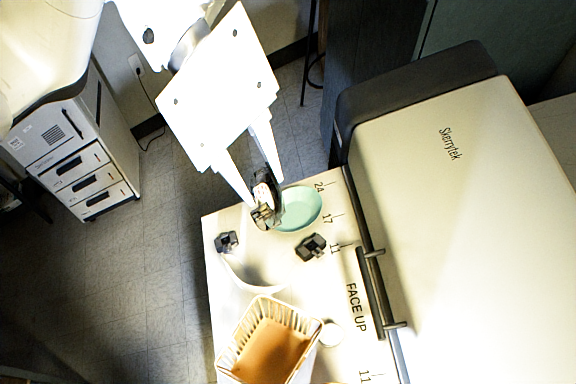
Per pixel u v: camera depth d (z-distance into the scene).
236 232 0.587
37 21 0.209
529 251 0.321
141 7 0.226
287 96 1.680
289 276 0.524
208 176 1.804
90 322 1.975
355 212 0.498
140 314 1.808
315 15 1.497
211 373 1.535
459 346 0.334
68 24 0.214
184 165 1.907
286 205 0.549
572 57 0.567
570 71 0.581
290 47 1.644
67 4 0.198
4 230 2.709
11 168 2.272
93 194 1.872
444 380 0.334
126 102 1.889
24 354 2.205
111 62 1.655
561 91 0.615
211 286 0.587
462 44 0.399
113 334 1.867
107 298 1.953
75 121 1.401
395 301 0.407
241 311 0.549
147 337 1.751
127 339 1.812
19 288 2.406
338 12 0.925
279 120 1.669
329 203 0.519
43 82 0.252
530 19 0.517
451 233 0.358
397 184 0.397
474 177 0.358
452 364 0.334
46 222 2.436
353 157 0.466
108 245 2.053
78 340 1.989
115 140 1.687
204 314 1.621
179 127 0.295
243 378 0.516
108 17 1.446
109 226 2.090
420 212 0.378
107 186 1.811
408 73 0.424
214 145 0.307
